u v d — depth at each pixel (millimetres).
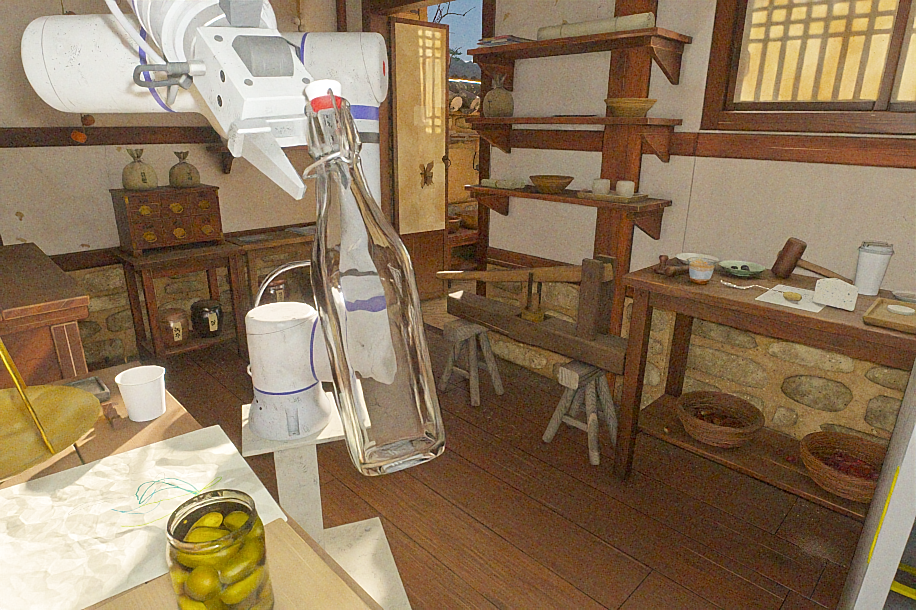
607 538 1762
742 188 2027
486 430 2391
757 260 2044
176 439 958
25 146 2545
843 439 1785
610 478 2068
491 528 1803
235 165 3284
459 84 4658
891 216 1721
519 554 1692
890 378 1789
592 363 2076
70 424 467
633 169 2291
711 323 2191
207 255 2804
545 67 2522
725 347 2189
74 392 502
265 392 1232
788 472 1744
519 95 2662
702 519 1849
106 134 2764
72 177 2716
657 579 1598
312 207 3718
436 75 3689
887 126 1667
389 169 3697
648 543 1740
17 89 2481
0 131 2463
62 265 2761
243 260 3322
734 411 2037
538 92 2580
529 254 2833
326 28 3484
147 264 2610
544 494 1974
